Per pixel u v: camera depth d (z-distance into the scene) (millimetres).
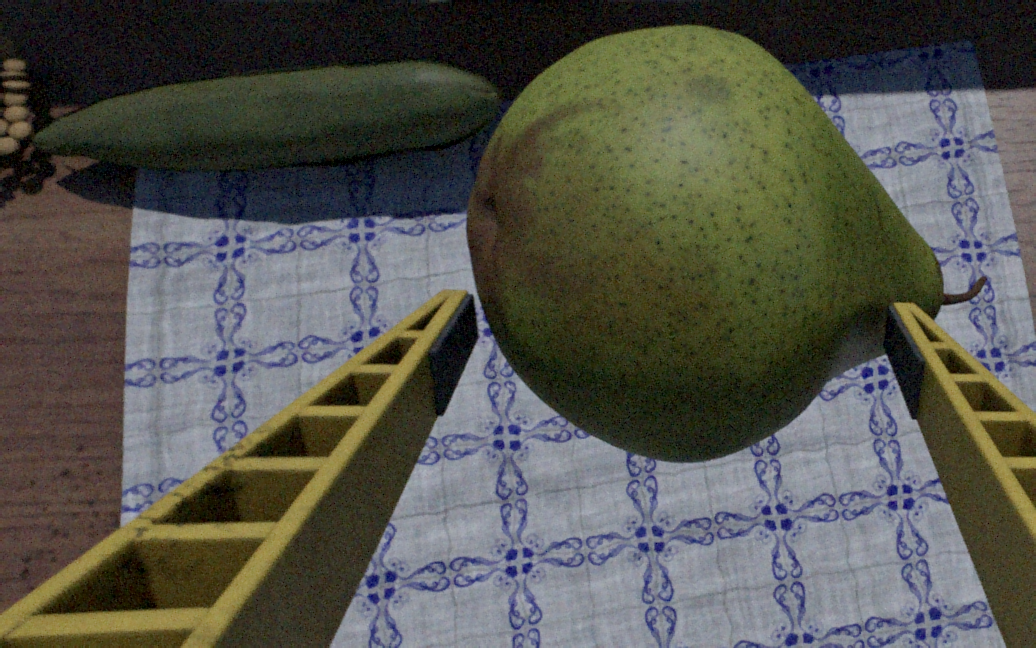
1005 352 367
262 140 354
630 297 132
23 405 358
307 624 95
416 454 130
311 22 404
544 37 404
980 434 122
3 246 375
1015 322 370
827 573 343
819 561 344
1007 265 377
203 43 400
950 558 345
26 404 358
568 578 341
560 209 133
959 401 131
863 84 399
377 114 351
